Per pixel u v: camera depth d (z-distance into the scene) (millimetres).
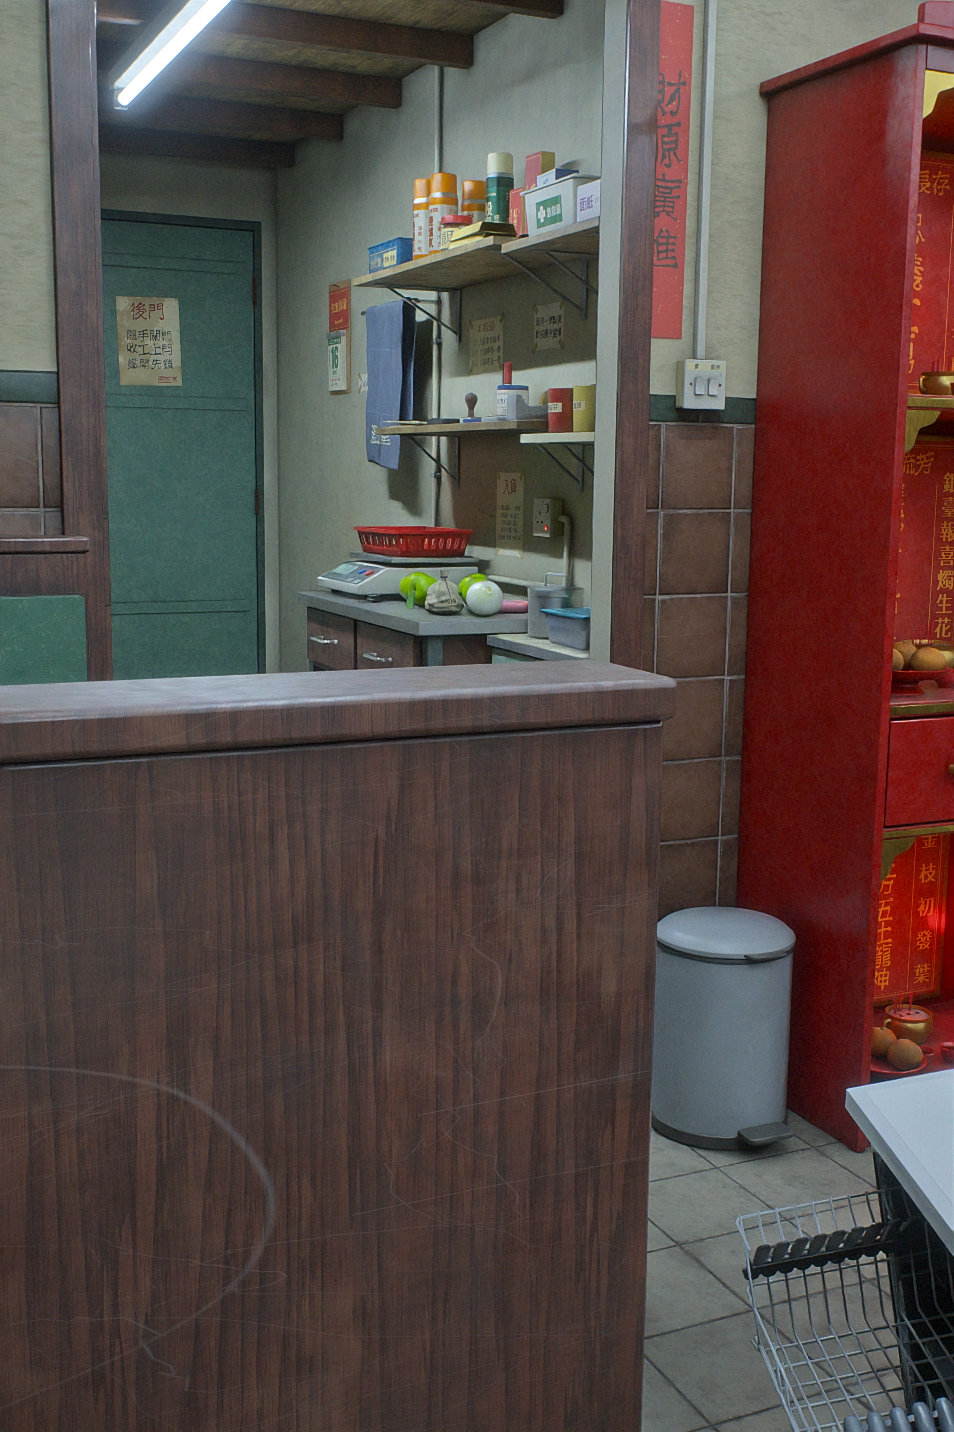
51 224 2253
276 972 708
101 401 2418
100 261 2385
